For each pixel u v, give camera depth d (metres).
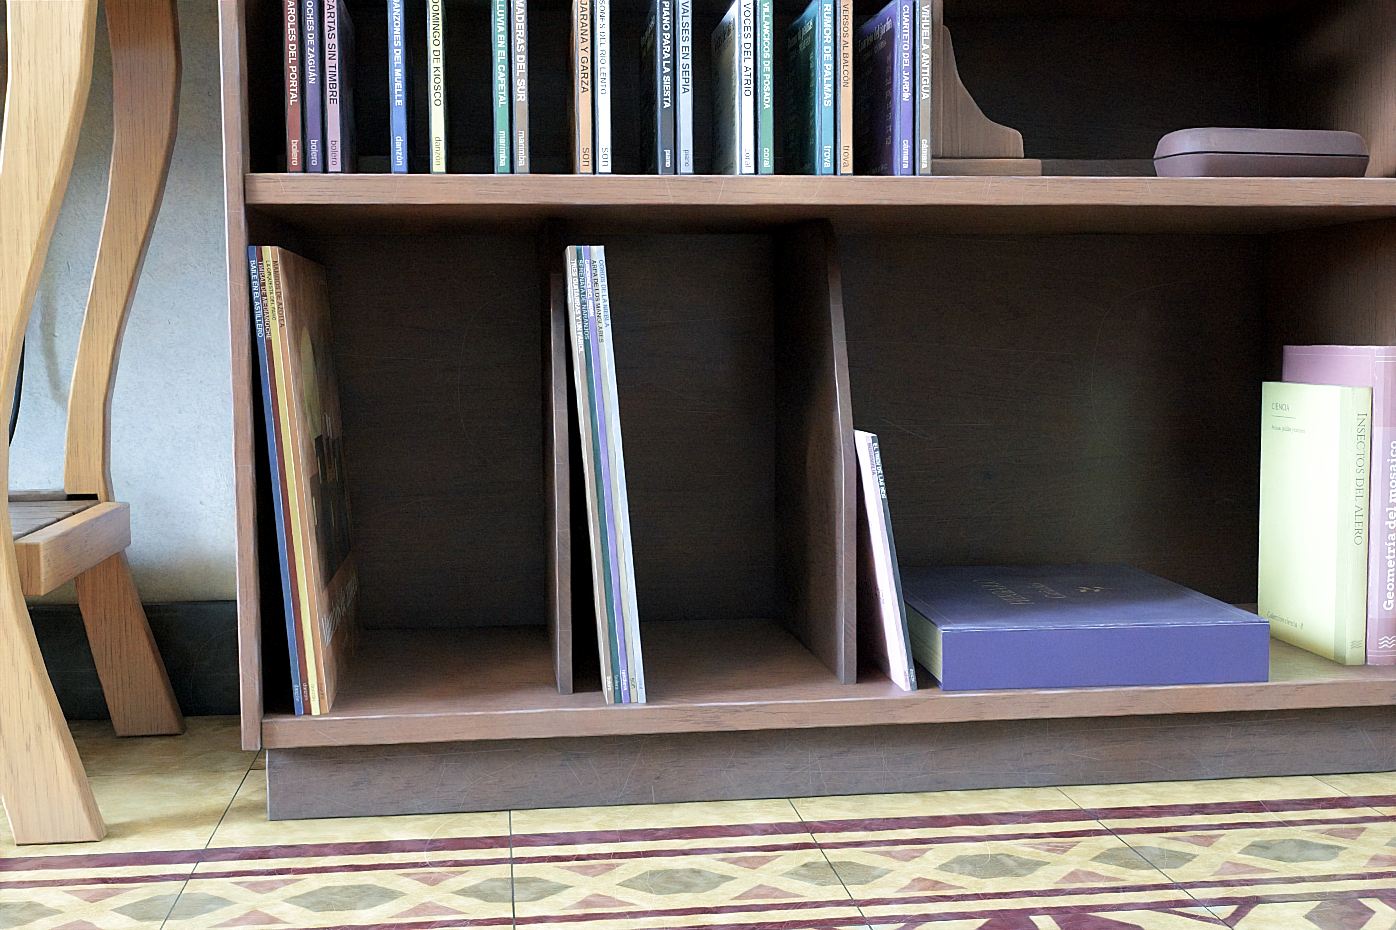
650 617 1.460
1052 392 1.490
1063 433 1.495
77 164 1.399
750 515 1.464
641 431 1.446
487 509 1.434
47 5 1.031
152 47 1.319
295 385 1.109
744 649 1.326
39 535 1.117
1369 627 1.243
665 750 1.152
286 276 1.118
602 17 1.107
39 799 1.070
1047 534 1.501
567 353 1.260
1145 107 1.480
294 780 1.121
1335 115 1.375
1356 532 1.237
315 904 0.957
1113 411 1.499
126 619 1.353
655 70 1.132
